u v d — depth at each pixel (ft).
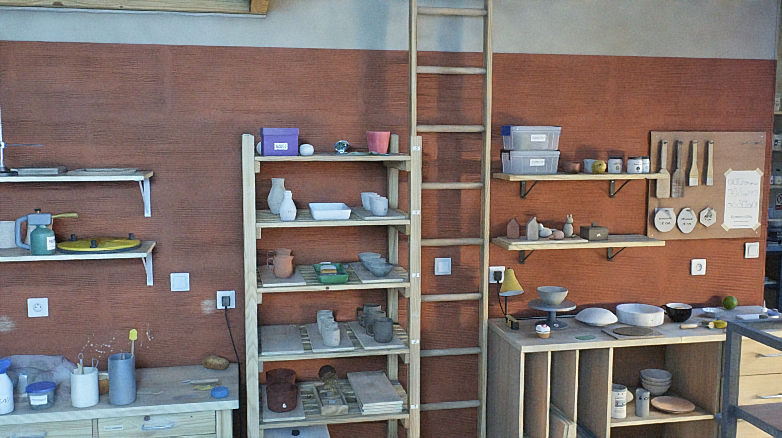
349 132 11.480
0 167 9.703
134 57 10.742
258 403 9.979
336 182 11.518
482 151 11.645
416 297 10.258
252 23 11.026
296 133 9.800
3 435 9.478
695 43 12.488
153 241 10.986
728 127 12.767
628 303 12.744
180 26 10.829
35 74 10.503
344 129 11.459
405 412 10.472
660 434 13.115
